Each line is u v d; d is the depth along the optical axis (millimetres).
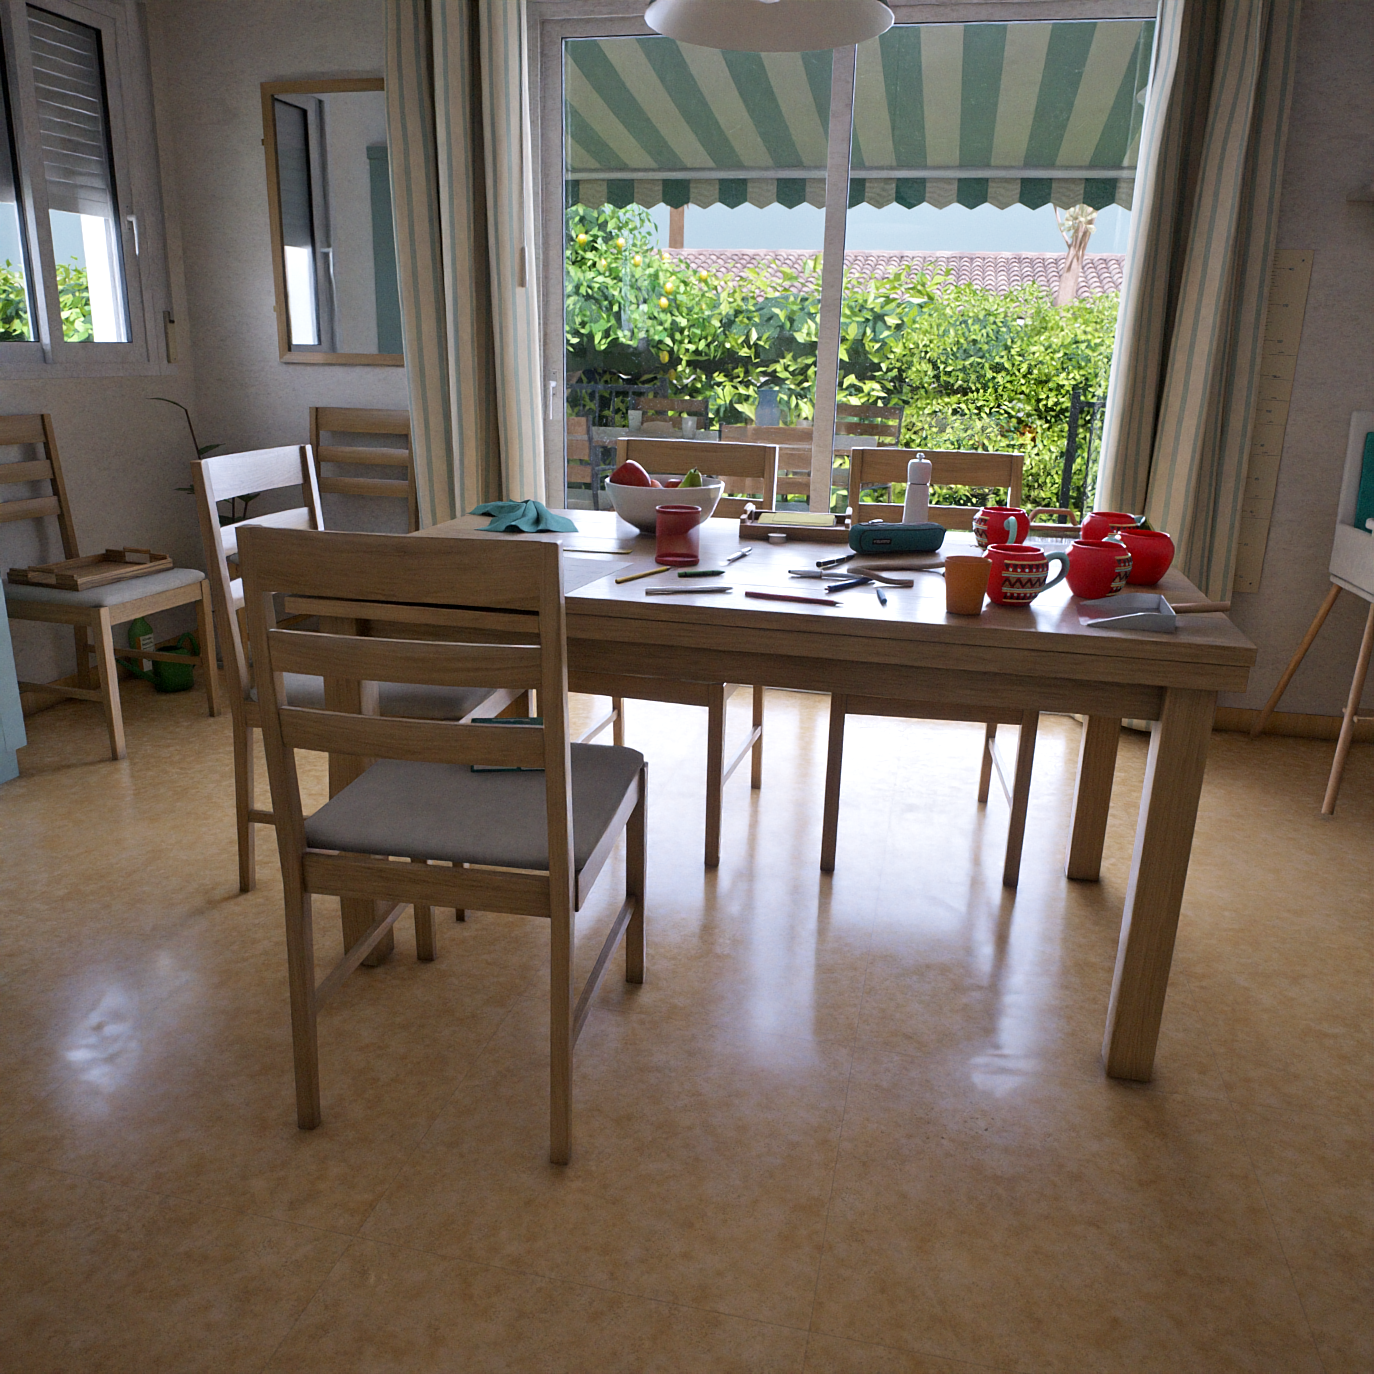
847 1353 1306
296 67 3660
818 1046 1894
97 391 3600
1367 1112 1749
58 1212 1481
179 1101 1710
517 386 3605
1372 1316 1366
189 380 4034
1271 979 2129
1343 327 3197
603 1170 1594
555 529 2351
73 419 3511
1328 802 2881
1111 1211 1536
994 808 2913
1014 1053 1886
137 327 3760
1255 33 2824
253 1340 1300
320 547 1364
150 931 2200
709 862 2551
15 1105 1687
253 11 3639
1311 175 3109
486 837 1573
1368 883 2535
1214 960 2194
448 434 3718
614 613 1736
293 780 1526
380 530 4062
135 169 3661
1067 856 2541
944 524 2782
